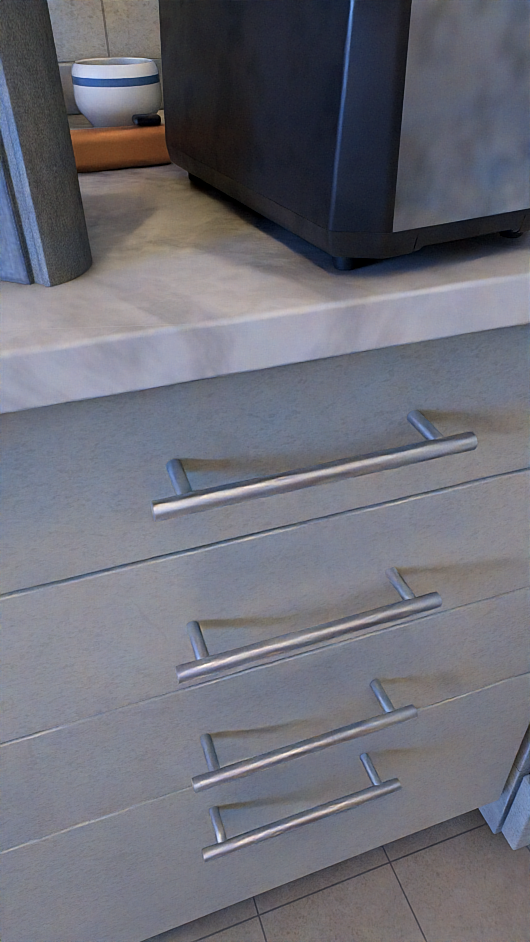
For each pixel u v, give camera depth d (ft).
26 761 1.638
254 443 1.310
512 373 1.438
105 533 1.314
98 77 2.054
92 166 1.728
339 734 1.820
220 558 1.462
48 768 1.683
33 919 2.094
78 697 1.567
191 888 2.349
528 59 1.006
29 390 0.952
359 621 1.541
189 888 2.344
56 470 1.194
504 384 1.449
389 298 1.069
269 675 1.776
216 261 1.197
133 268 1.171
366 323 1.080
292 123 1.090
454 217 1.094
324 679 1.877
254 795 2.122
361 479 1.469
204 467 1.303
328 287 1.092
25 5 0.908
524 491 1.690
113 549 1.344
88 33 2.387
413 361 1.327
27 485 1.192
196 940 2.884
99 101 2.093
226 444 1.289
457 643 2.008
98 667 1.531
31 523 1.242
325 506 1.479
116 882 2.140
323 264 1.180
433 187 1.046
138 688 1.623
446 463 1.532
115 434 1.193
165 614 1.505
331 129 0.995
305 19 0.991
